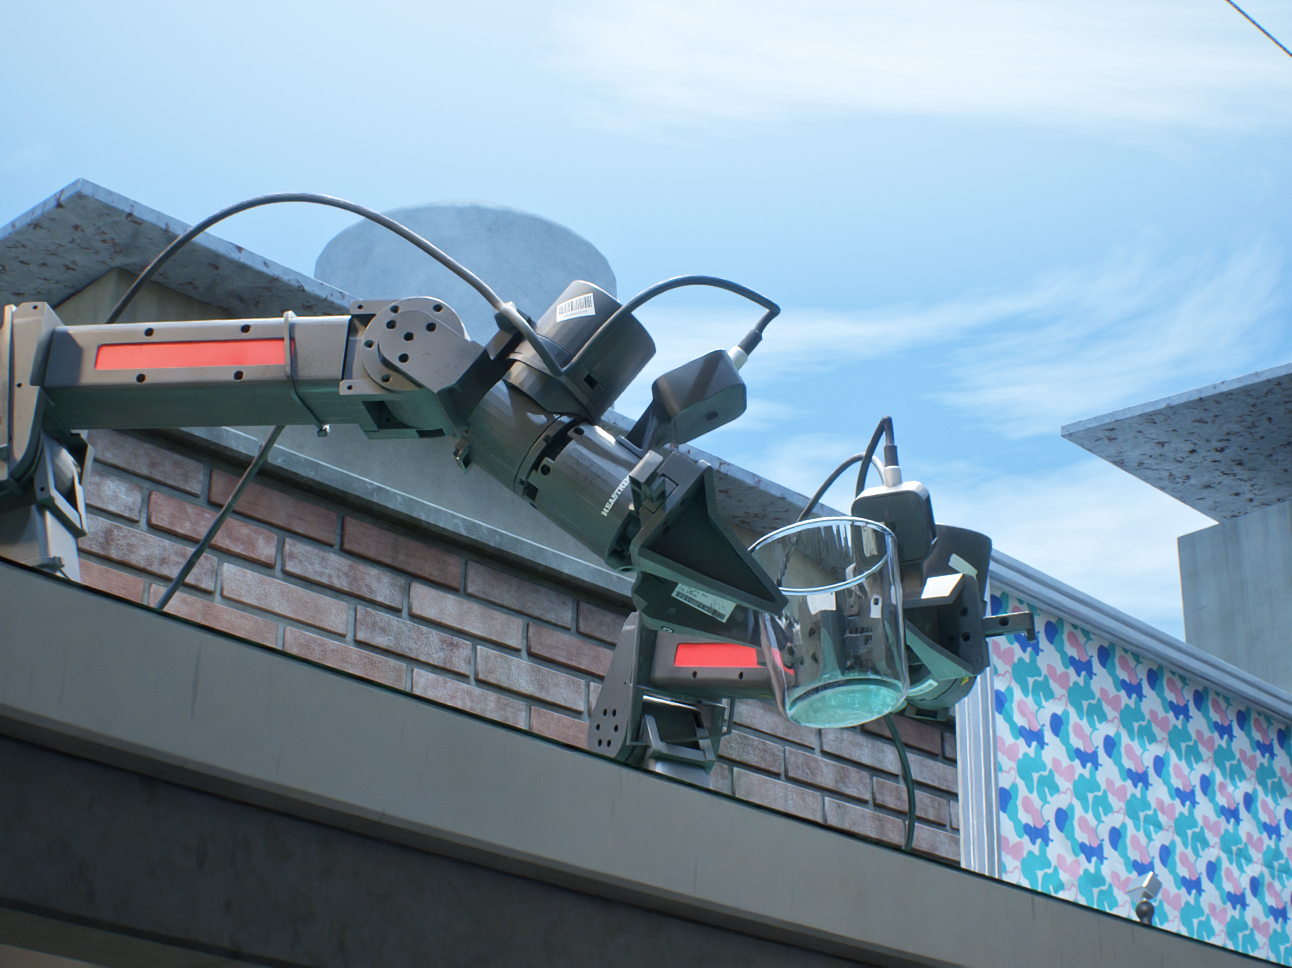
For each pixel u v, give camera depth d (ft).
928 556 4.366
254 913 1.376
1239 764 12.337
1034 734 10.810
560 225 24.279
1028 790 10.632
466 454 3.957
